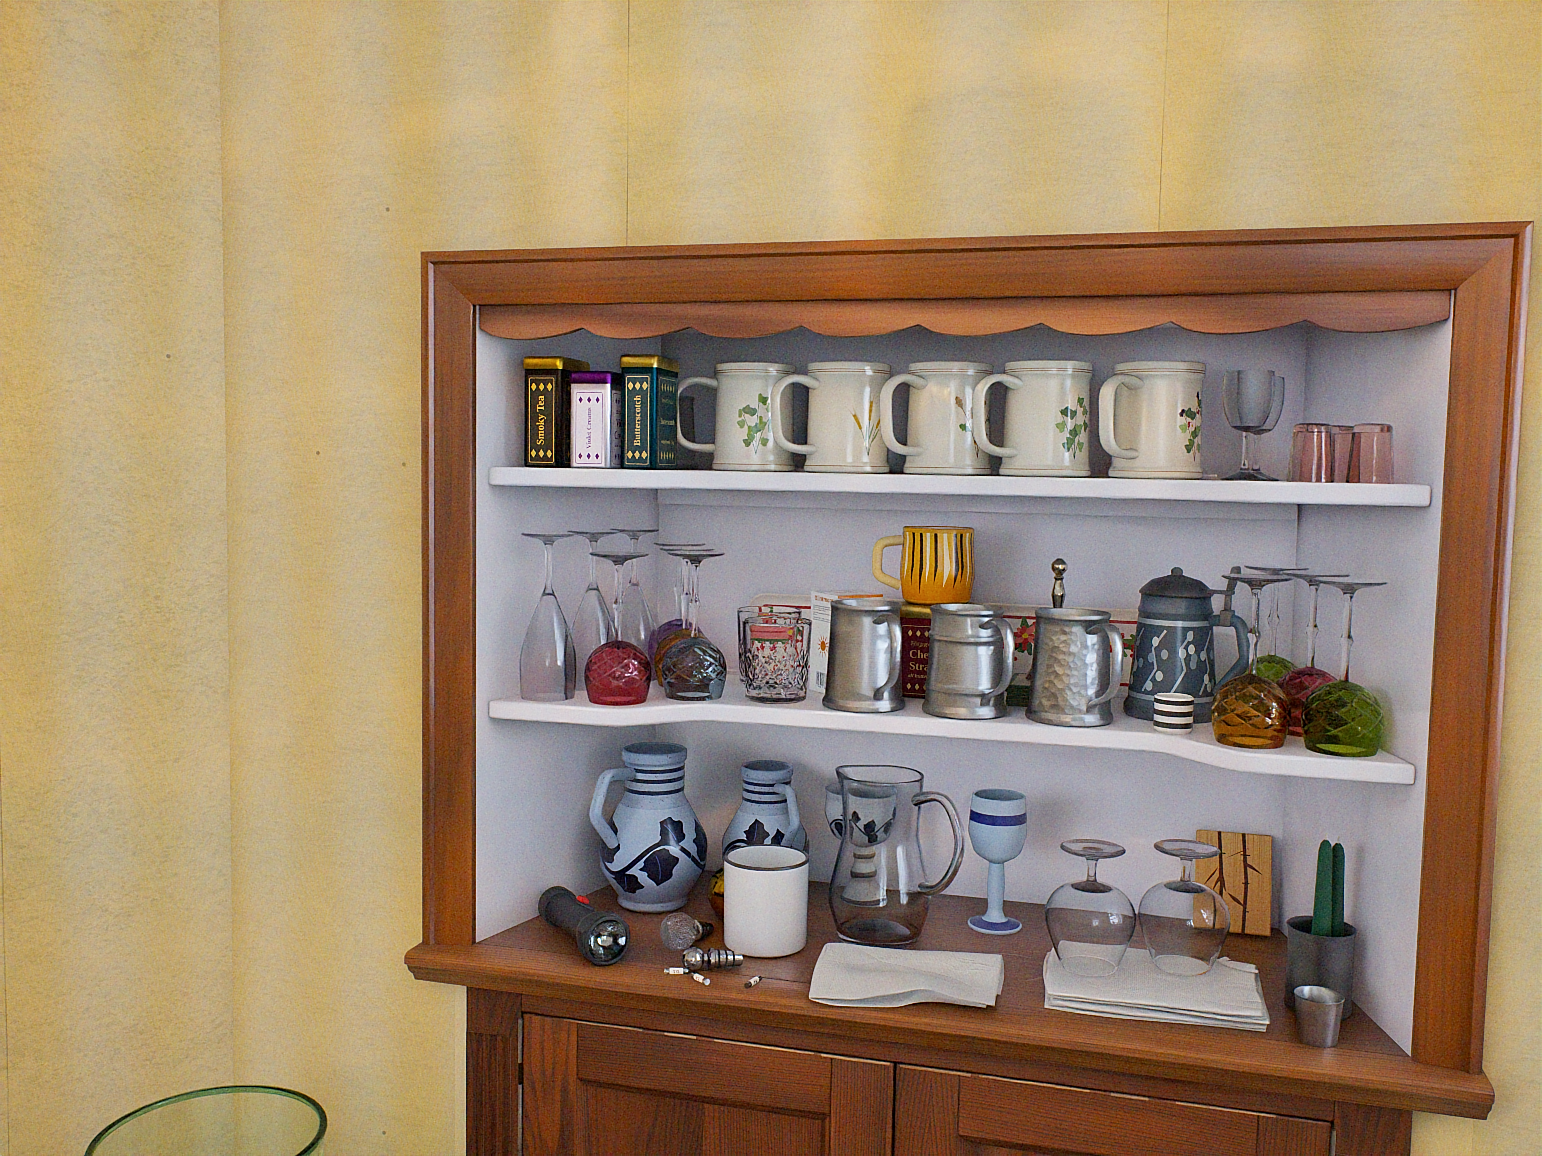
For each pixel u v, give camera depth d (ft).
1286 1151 4.151
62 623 4.829
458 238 4.741
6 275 4.662
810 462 4.913
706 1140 4.702
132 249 4.847
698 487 4.851
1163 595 4.717
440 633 4.808
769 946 4.804
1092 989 4.434
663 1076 4.686
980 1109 4.397
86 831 4.920
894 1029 4.374
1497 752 3.914
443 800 4.855
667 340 5.736
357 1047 5.087
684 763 5.365
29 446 4.736
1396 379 4.294
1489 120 3.869
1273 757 4.199
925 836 5.594
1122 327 4.180
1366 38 3.938
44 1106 4.924
